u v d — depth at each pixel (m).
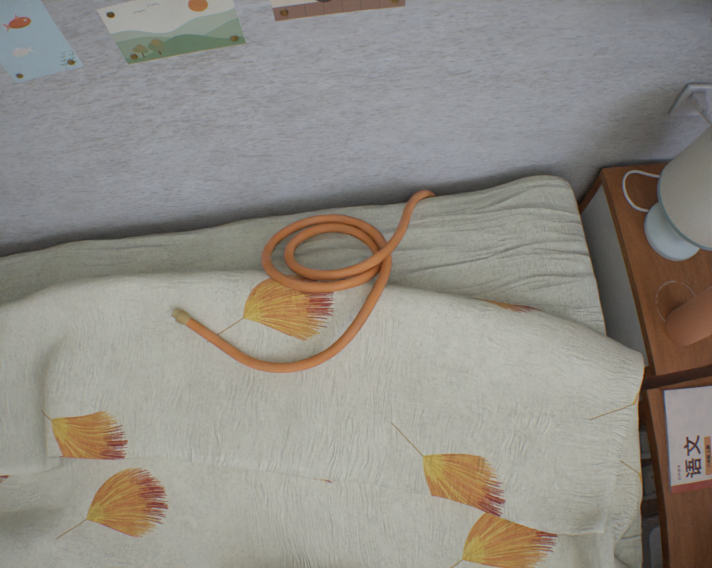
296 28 0.643
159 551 0.790
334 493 0.812
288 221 0.997
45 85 0.664
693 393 0.906
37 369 0.872
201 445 0.828
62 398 0.827
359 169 0.977
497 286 0.928
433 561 0.771
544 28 0.674
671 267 0.944
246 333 0.880
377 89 0.772
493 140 0.927
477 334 0.838
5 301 0.966
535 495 0.778
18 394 0.866
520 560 0.759
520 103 0.831
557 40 0.697
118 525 0.806
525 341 0.829
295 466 0.813
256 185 0.989
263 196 1.031
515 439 0.807
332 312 0.863
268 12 0.613
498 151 0.963
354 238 0.967
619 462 0.781
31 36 0.576
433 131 0.886
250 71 0.706
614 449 0.790
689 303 0.832
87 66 0.648
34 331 0.880
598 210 1.069
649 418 0.915
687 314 0.828
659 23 0.663
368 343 0.860
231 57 0.676
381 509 0.799
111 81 0.683
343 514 0.799
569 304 0.905
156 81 0.698
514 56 0.725
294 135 0.857
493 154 0.971
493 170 1.026
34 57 0.610
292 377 0.857
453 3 0.626
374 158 0.947
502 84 0.783
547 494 0.777
